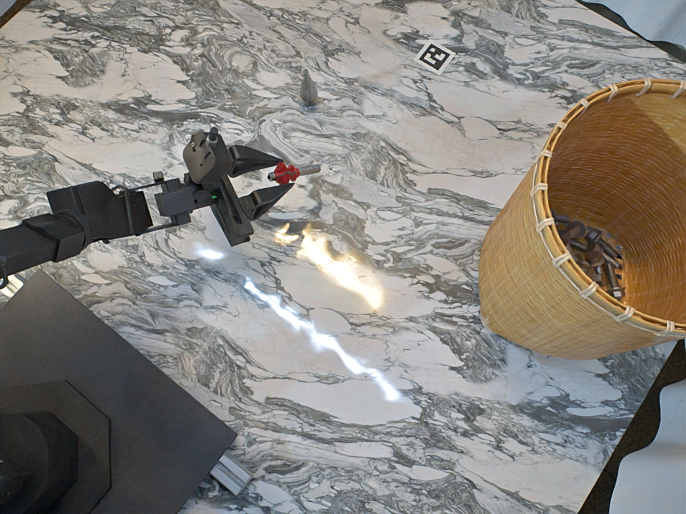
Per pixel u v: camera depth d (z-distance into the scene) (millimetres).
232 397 777
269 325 807
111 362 757
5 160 890
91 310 816
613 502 726
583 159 709
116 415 736
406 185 871
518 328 710
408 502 735
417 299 817
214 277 829
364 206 861
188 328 807
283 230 850
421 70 934
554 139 537
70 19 970
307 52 946
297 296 819
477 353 793
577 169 737
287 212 859
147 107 917
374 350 795
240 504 736
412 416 768
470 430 761
